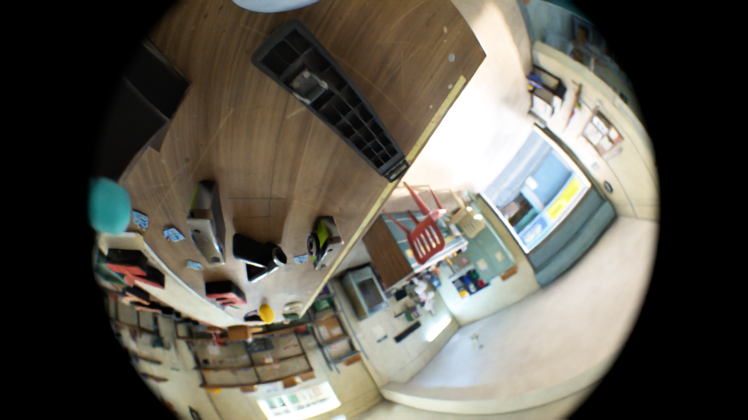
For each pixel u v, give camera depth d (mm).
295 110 144
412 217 2336
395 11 88
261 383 1128
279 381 1292
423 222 1709
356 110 169
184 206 130
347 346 2523
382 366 2418
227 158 137
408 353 2823
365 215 374
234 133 123
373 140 198
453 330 3734
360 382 2002
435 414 908
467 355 2146
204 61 50
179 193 115
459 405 781
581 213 1542
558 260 1862
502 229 3263
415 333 3304
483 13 452
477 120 1505
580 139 1107
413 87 178
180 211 129
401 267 1840
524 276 2676
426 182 2049
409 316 3455
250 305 528
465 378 1452
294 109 142
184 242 161
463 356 2202
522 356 1028
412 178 1833
